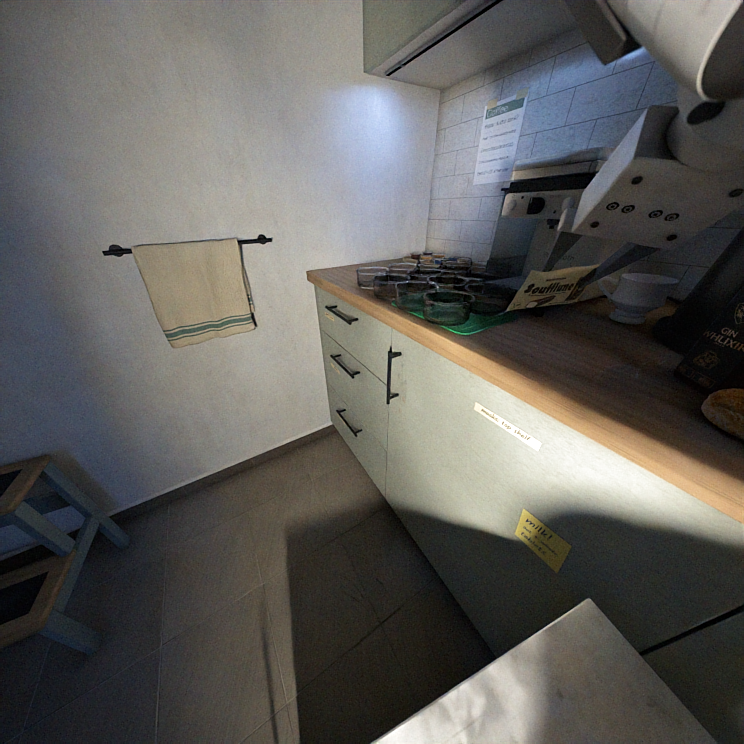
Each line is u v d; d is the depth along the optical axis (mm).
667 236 235
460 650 761
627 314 500
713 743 227
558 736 232
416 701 685
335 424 1376
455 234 1085
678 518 278
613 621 374
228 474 1261
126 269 754
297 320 1091
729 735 295
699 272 578
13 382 742
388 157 979
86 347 788
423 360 576
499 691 254
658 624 325
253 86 716
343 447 1414
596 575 376
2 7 499
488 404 455
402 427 749
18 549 947
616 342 442
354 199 986
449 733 235
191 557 983
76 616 847
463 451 549
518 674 263
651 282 451
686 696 321
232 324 911
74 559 780
